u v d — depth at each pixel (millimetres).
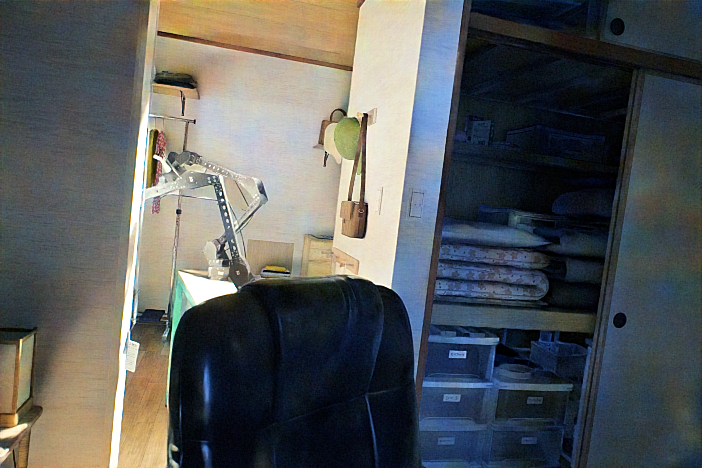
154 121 4126
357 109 2814
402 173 1974
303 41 3895
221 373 675
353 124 2526
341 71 4461
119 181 1706
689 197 2315
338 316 830
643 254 2281
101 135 1679
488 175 3190
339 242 2929
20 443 1605
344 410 885
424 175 1970
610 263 2263
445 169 1982
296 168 4442
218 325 691
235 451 678
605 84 2670
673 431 2417
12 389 1494
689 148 2290
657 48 2200
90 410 1749
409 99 1978
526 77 2710
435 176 1981
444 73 1952
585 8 2308
